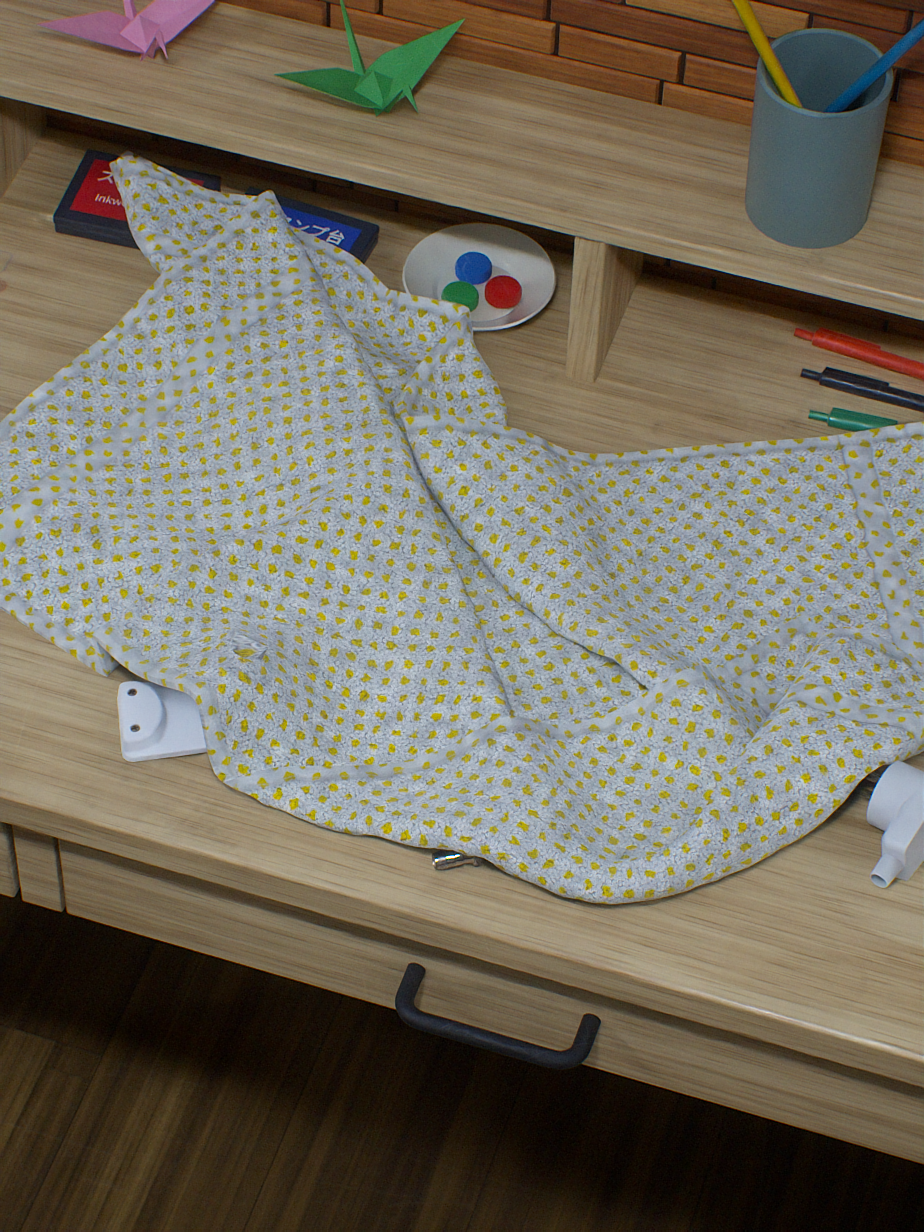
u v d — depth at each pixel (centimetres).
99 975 250.9
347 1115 243.4
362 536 177.1
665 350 191.1
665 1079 172.4
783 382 189.6
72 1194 238.7
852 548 180.9
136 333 187.5
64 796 169.5
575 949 164.0
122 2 190.0
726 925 165.2
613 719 172.1
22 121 198.0
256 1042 247.3
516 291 191.9
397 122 183.8
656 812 168.6
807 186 174.4
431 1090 244.9
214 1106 243.7
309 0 189.0
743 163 182.2
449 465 179.6
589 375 188.7
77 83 185.4
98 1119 242.7
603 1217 238.3
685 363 190.4
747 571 179.7
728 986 162.8
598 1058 173.0
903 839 164.7
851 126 171.3
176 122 183.7
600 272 182.4
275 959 176.1
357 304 191.7
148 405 185.2
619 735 171.6
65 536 177.8
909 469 184.6
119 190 195.0
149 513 179.8
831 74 176.8
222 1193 239.0
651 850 166.8
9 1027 247.7
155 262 191.1
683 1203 239.2
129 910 177.2
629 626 174.6
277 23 189.1
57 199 198.2
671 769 170.0
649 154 182.6
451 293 191.7
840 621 177.5
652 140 183.3
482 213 196.7
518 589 176.9
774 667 174.9
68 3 189.8
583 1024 169.7
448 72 186.6
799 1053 166.6
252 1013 249.0
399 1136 242.3
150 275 194.2
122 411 184.7
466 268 193.0
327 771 169.3
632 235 178.8
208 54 187.2
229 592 174.0
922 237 178.7
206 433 183.5
